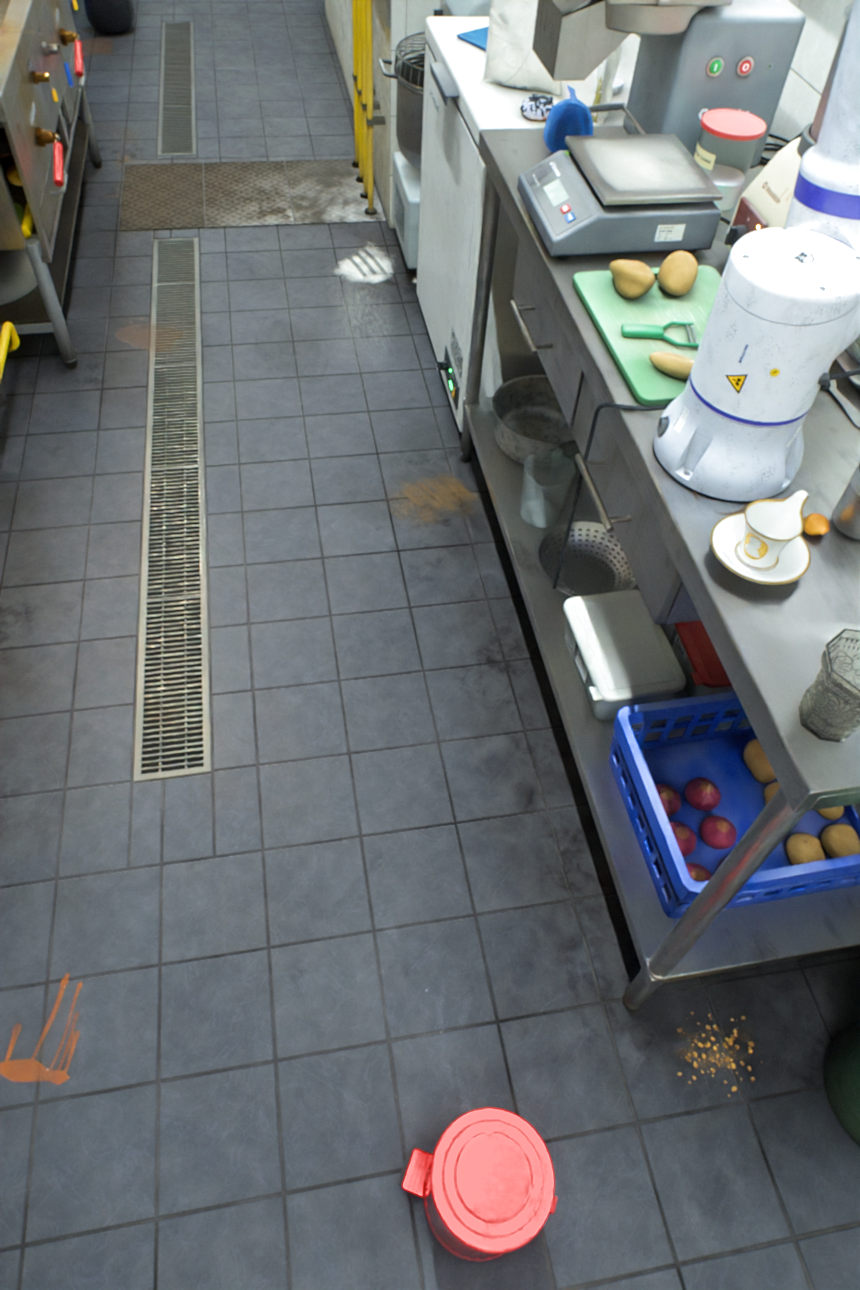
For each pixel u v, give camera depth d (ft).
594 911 5.570
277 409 8.610
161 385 8.761
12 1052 4.893
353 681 6.601
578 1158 4.705
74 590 7.026
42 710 6.304
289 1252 4.388
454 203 7.477
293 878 5.608
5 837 5.685
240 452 8.180
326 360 9.165
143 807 5.867
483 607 7.128
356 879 5.625
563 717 5.758
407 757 6.210
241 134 12.504
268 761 6.134
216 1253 4.368
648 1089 4.935
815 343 3.224
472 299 7.243
